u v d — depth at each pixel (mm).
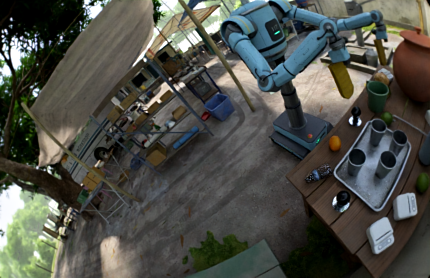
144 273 1329
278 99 2142
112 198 3339
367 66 1246
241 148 1940
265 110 2155
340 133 527
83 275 1778
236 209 1407
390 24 1188
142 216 2143
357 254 226
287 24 3147
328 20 295
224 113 2554
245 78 3316
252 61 644
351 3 968
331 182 442
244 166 1719
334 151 503
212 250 1217
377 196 284
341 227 321
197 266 1154
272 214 1168
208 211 1573
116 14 1233
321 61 2060
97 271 1698
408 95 280
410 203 153
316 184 478
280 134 1537
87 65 1567
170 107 5311
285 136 1480
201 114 3319
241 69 3877
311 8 3402
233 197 1524
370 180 333
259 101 2393
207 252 1225
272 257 610
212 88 3345
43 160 1932
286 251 880
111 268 1619
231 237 1224
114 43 1657
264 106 2231
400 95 347
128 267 1502
